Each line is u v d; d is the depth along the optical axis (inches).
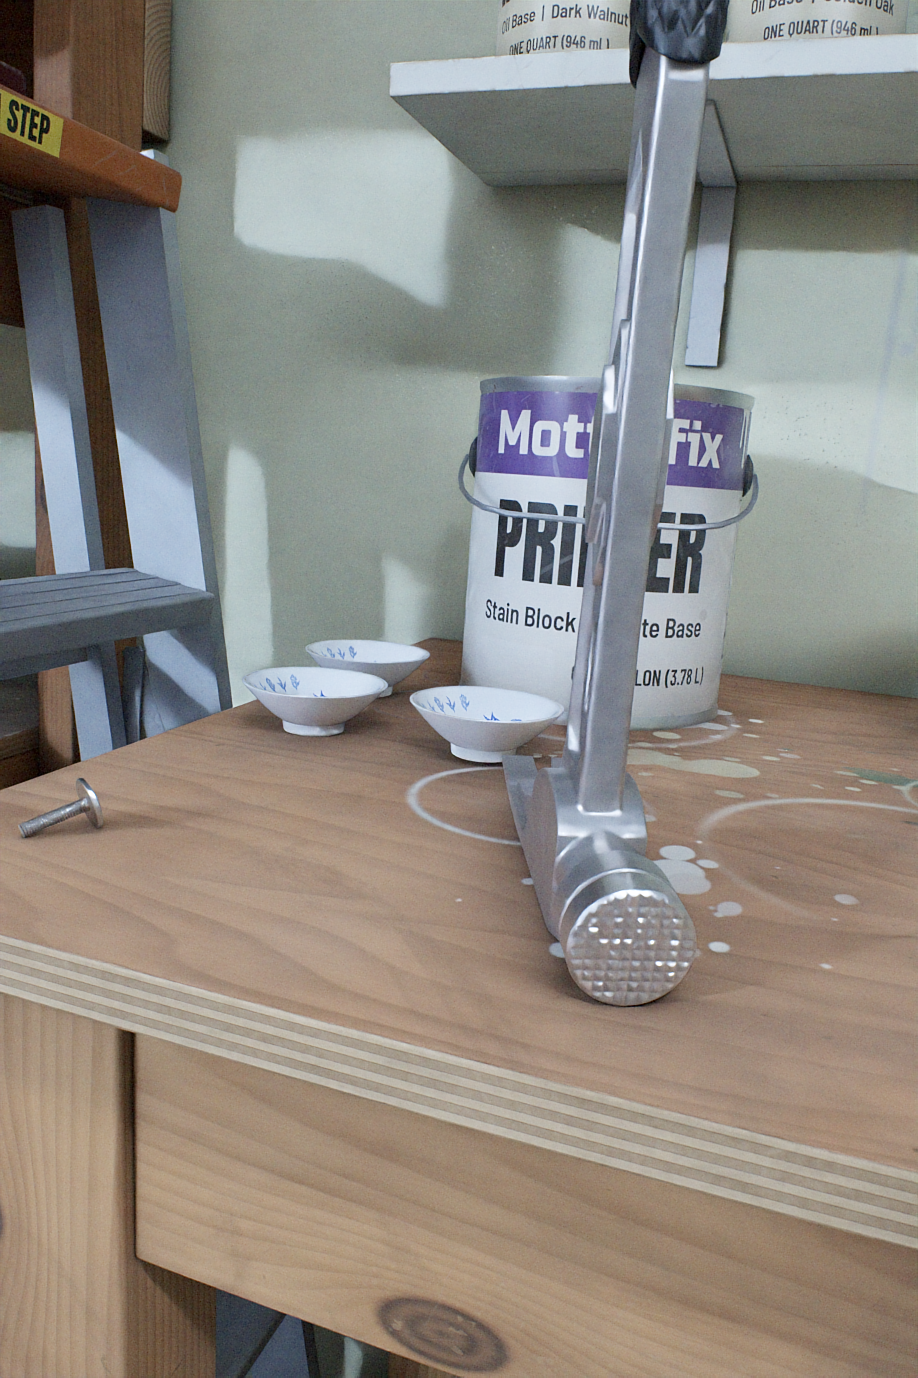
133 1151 13.82
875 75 20.74
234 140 33.89
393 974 11.19
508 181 30.50
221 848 14.45
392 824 15.92
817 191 28.33
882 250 28.04
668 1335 11.49
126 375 29.47
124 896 12.66
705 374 30.20
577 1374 11.99
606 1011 10.71
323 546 35.38
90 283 31.82
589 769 12.22
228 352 35.32
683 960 10.67
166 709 31.55
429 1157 12.15
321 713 20.06
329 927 12.22
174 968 10.97
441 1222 12.26
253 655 37.08
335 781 17.87
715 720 24.66
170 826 15.16
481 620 24.30
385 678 23.64
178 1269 13.88
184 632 30.72
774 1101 9.29
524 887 13.83
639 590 11.75
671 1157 9.11
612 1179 11.38
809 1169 8.70
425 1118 12.07
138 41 32.25
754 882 14.55
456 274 32.18
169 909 12.39
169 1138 13.50
